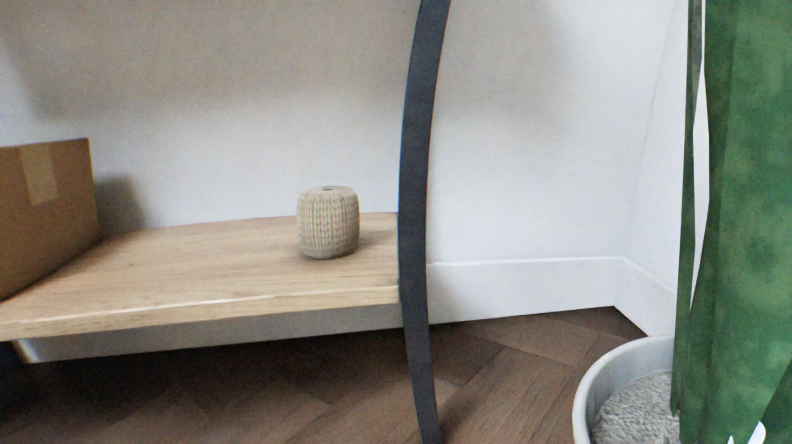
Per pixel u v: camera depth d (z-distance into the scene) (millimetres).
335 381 448
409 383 501
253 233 335
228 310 213
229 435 282
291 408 371
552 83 627
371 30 408
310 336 513
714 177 209
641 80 727
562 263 783
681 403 265
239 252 284
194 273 218
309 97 391
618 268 876
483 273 685
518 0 522
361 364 501
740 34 126
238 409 321
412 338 343
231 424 297
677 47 692
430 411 383
